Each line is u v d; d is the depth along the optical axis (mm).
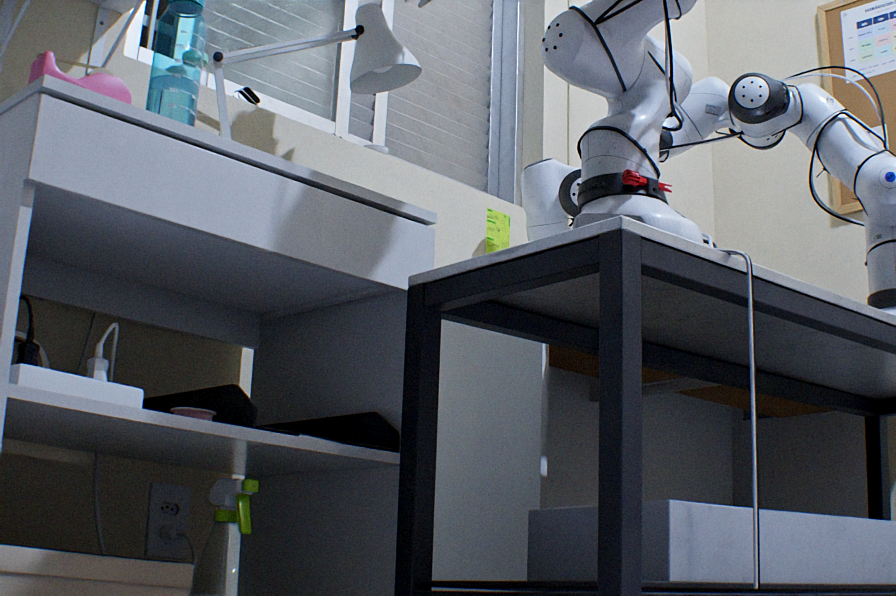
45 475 1704
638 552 1259
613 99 1737
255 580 1843
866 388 2268
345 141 2301
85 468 1757
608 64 1666
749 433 2974
